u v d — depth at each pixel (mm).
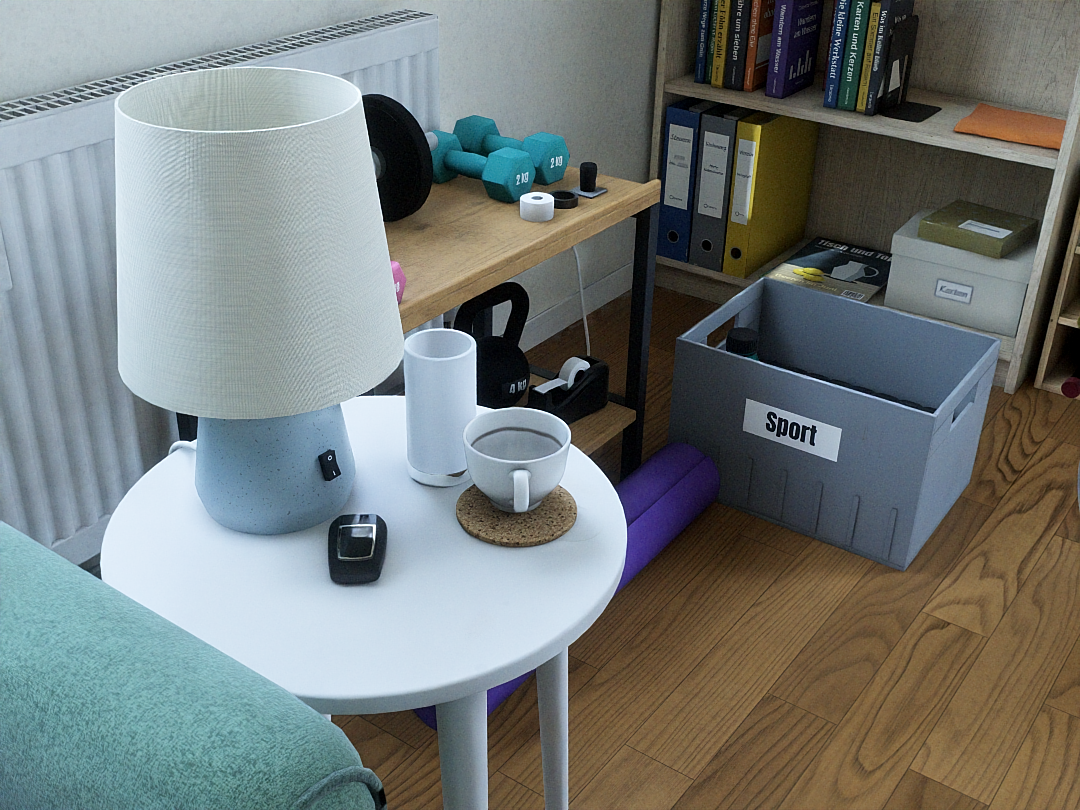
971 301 2322
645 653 1627
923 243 2324
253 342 856
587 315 2540
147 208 836
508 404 1850
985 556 1832
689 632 1666
